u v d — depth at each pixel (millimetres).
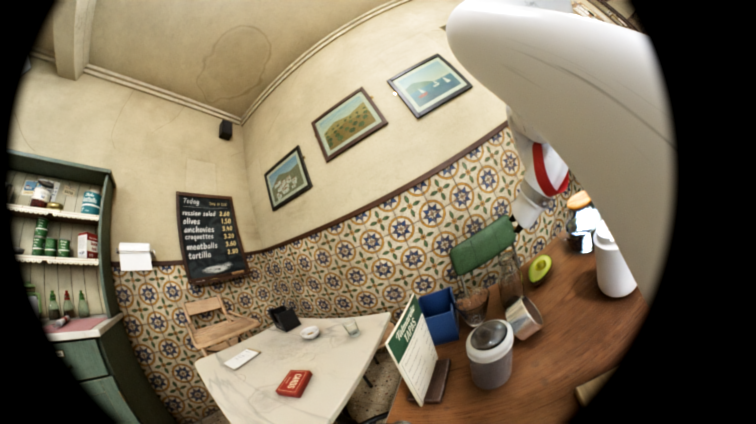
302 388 136
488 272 574
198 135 1278
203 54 900
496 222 518
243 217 1423
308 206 1220
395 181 949
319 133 1249
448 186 795
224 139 1608
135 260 309
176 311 415
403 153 945
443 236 767
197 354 304
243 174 1676
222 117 1653
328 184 1162
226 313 686
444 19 826
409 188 893
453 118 811
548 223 394
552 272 103
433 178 843
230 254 1078
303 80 1475
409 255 841
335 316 982
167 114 938
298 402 93
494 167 661
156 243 555
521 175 556
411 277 806
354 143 1088
